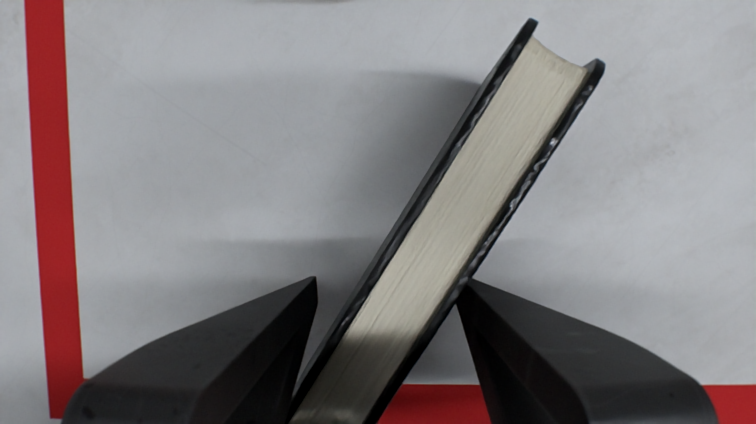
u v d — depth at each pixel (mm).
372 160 211
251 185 216
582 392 70
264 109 212
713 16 195
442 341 216
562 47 200
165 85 214
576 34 200
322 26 207
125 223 222
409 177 210
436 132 208
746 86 196
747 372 207
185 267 222
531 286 211
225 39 211
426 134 208
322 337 220
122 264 224
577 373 75
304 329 131
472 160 119
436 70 205
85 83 217
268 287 220
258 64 211
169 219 220
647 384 71
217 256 220
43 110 219
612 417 67
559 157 205
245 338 92
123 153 219
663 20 196
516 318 102
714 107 198
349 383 127
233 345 89
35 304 229
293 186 214
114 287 225
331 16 206
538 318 101
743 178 200
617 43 199
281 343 110
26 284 228
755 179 199
